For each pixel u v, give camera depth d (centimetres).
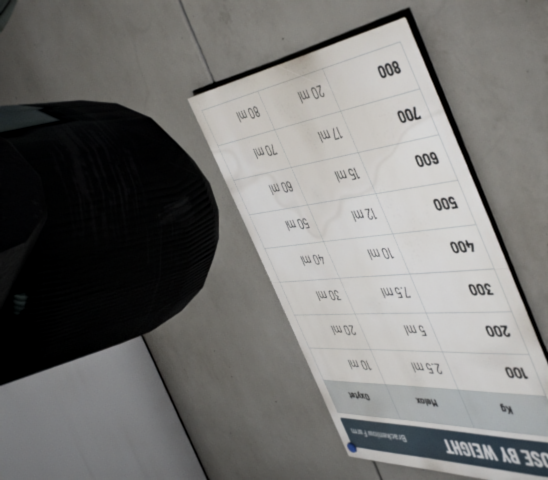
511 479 57.5
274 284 67.5
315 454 74.3
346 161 56.3
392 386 62.5
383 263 57.8
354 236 58.8
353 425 67.8
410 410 62.1
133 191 7.8
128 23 68.4
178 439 89.3
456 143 49.3
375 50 50.6
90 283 7.4
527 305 51.3
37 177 7.0
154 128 8.7
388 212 55.5
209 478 90.7
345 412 67.8
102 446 85.2
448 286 54.4
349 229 58.9
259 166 62.8
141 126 8.6
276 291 67.7
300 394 72.2
